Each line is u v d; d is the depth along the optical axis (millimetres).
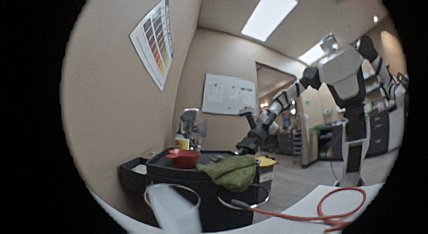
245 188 255
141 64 345
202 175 254
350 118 302
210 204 217
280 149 3370
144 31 282
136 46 265
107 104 155
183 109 1244
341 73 332
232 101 1520
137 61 306
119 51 179
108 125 152
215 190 246
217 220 190
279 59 2347
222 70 1645
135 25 212
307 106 2213
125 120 255
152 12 275
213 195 236
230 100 1513
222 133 1327
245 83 1708
